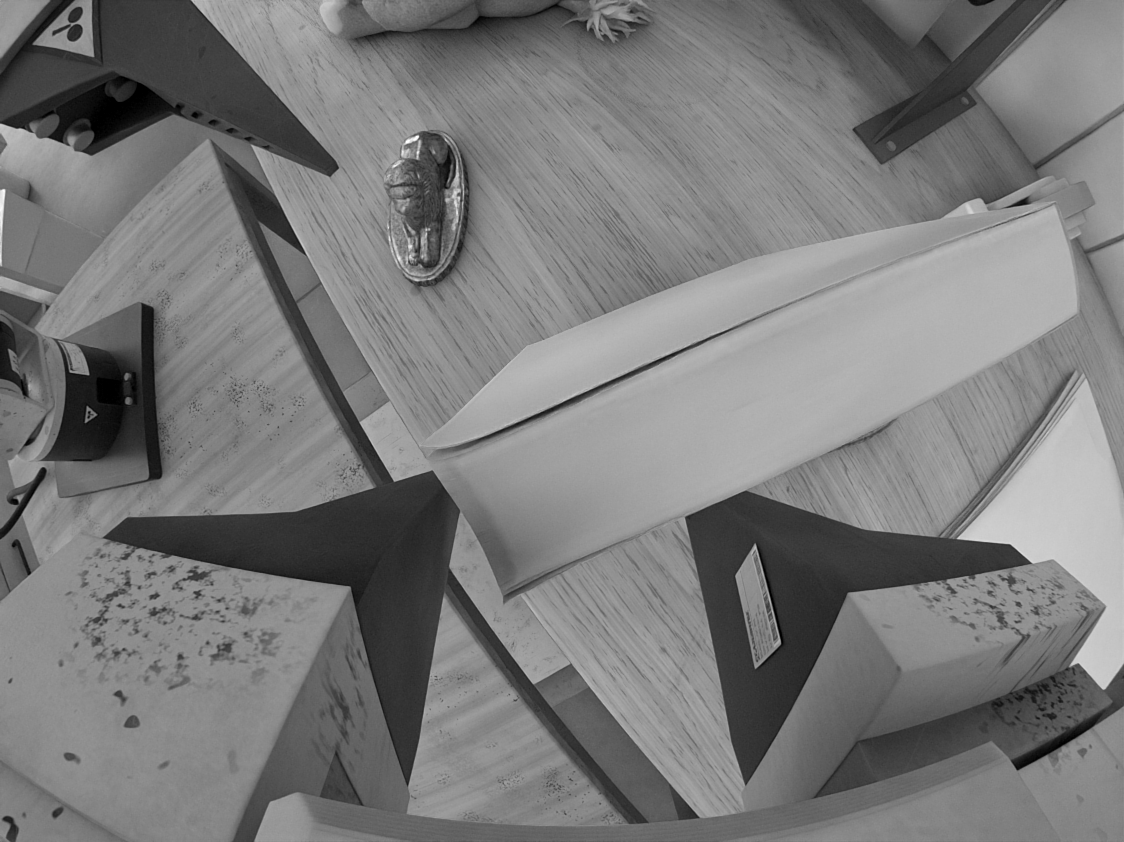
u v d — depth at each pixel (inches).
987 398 11.30
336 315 48.45
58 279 38.68
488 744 11.22
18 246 31.49
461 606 11.97
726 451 2.82
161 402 12.12
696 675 11.05
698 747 10.89
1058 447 10.63
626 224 11.88
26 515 12.04
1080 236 11.37
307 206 12.19
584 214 11.93
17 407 7.52
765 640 2.25
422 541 2.65
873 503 11.22
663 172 11.97
